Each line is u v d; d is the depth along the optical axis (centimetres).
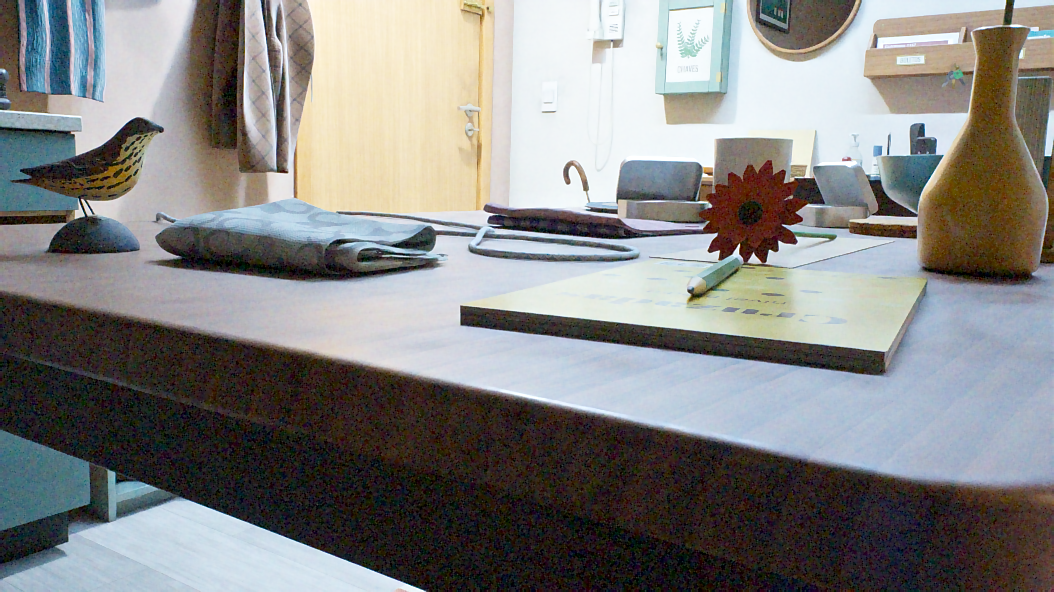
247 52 242.0
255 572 174.8
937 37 270.4
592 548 26.6
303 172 277.0
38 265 42.3
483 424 20.9
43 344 32.4
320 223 48.7
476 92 345.8
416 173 322.1
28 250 48.9
